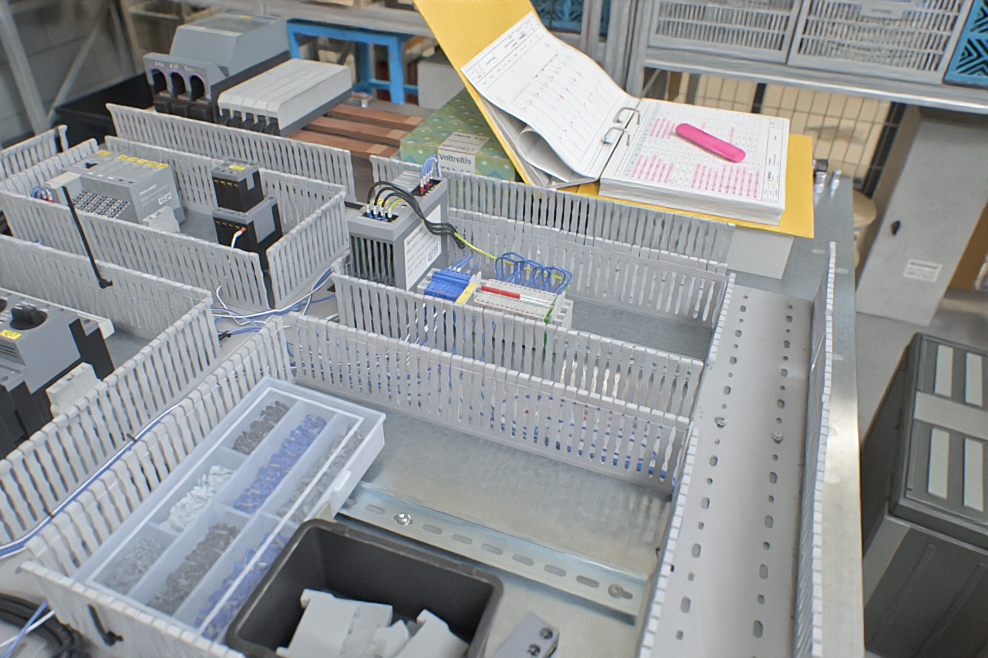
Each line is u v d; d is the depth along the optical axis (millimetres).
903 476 1274
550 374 695
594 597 523
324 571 515
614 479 622
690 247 861
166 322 733
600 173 895
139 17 3278
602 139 973
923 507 1221
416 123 1120
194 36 1082
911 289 2287
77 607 464
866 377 2126
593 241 793
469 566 467
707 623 515
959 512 1207
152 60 1044
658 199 876
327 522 494
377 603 513
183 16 3188
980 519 1197
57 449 558
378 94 3186
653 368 731
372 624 483
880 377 2128
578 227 975
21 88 2867
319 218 832
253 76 1118
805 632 474
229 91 1066
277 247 761
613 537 574
